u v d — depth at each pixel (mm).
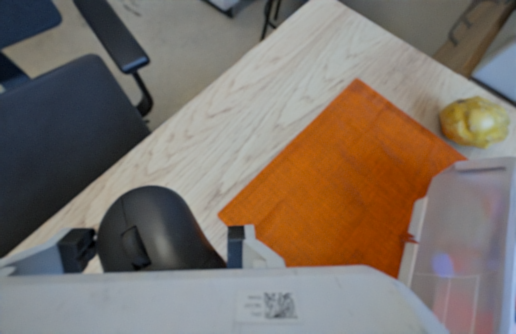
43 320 71
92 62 712
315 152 329
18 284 83
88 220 286
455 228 239
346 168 324
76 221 285
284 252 283
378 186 317
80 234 127
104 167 591
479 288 191
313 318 74
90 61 713
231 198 303
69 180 581
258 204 301
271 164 320
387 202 310
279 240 288
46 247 116
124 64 454
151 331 69
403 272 277
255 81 367
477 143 311
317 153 329
